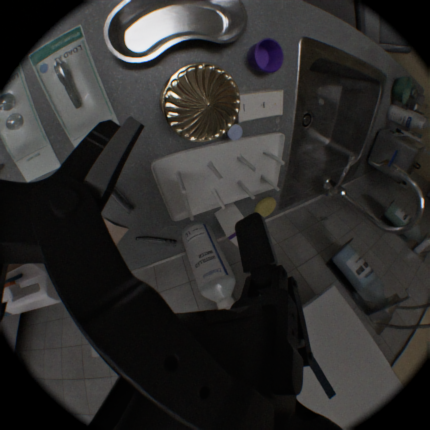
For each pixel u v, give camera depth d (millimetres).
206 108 153
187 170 311
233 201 404
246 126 298
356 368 153
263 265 90
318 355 189
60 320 316
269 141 339
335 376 155
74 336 290
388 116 443
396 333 223
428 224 425
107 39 100
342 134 592
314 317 239
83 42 100
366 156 592
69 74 114
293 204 562
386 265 366
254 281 91
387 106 411
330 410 115
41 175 179
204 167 322
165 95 142
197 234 388
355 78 385
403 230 304
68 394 165
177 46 160
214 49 179
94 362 250
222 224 396
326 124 595
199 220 426
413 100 440
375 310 264
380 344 222
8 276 178
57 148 174
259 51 198
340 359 173
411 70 450
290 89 268
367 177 707
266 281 87
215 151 307
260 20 157
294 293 87
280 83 254
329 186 546
